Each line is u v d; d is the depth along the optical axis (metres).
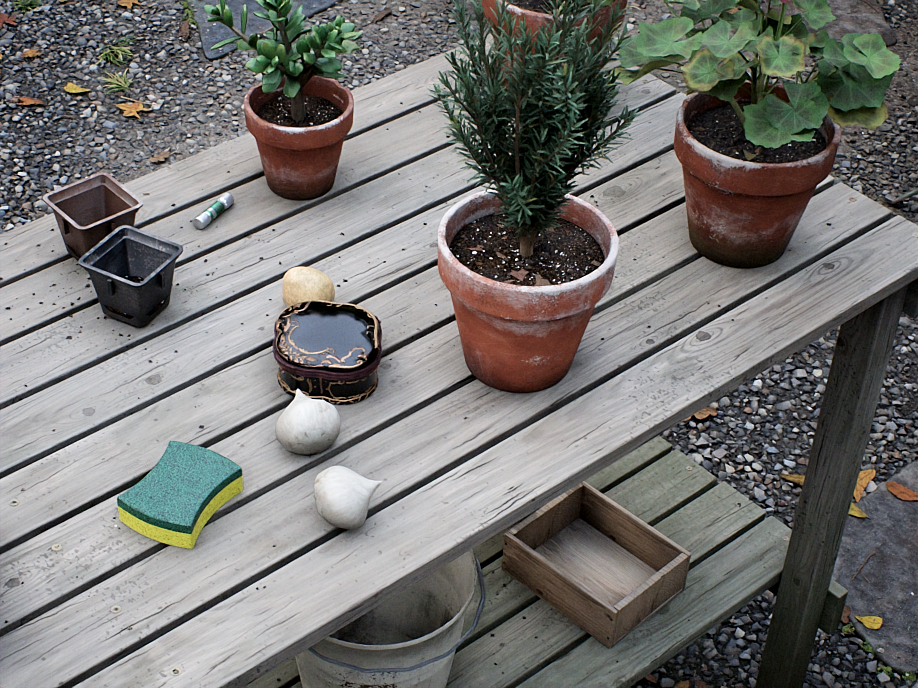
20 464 1.498
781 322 1.678
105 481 1.481
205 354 1.612
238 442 1.524
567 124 1.371
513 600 2.062
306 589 1.396
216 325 1.645
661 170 1.870
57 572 1.401
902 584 2.507
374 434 1.552
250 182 1.826
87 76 3.486
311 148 1.740
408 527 1.452
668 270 1.740
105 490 1.473
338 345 1.550
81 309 1.666
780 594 2.125
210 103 3.424
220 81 3.500
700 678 2.366
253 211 1.787
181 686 1.317
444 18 3.722
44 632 1.353
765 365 1.644
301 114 1.769
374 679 1.809
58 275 1.695
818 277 1.734
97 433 1.526
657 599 2.038
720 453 2.709
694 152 1.657
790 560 2.084
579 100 1.394
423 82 1.989
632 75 1.665
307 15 3.699
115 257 1.645
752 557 2.128
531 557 2.040
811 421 2.782
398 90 1.974
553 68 1.396
